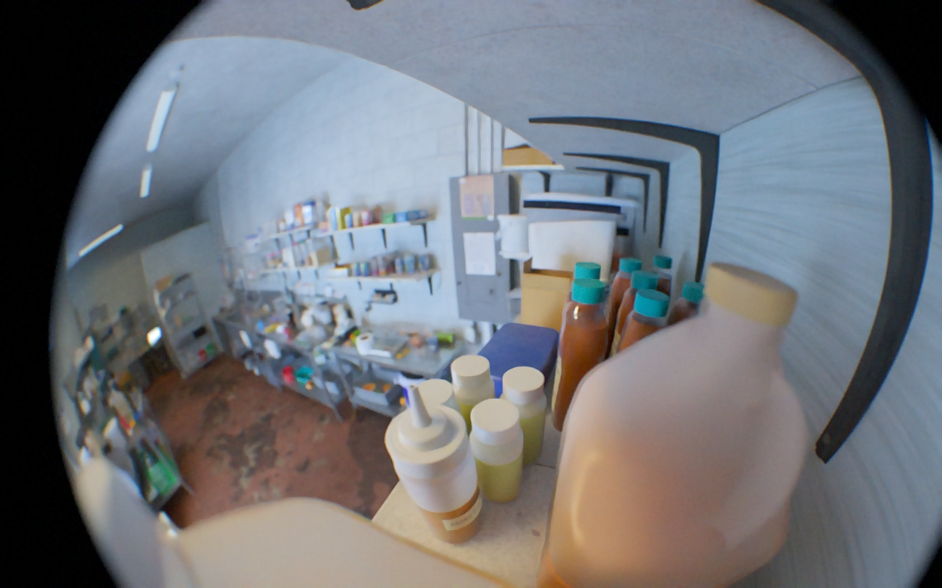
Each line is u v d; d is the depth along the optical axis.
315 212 1.815
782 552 0.110
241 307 3.217
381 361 1.902
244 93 0.914
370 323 2.479
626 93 0.237
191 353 2.897
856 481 0.068
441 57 0.162
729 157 0.278
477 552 0.241
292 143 1.725
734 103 0.170
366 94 1.389
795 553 0.095
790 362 0.173
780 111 0.129
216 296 3.355
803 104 0.090
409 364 1.874
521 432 0.274
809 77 0.055
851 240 0.090
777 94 0.108
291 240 2.283
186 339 2.599
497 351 0.483
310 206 1.749
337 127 1.575
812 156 0.109
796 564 0.088
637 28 0.102
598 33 0.120
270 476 1.741
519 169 1.244
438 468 0.179
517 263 1.796
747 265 0.265
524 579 0.215
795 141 0.126
